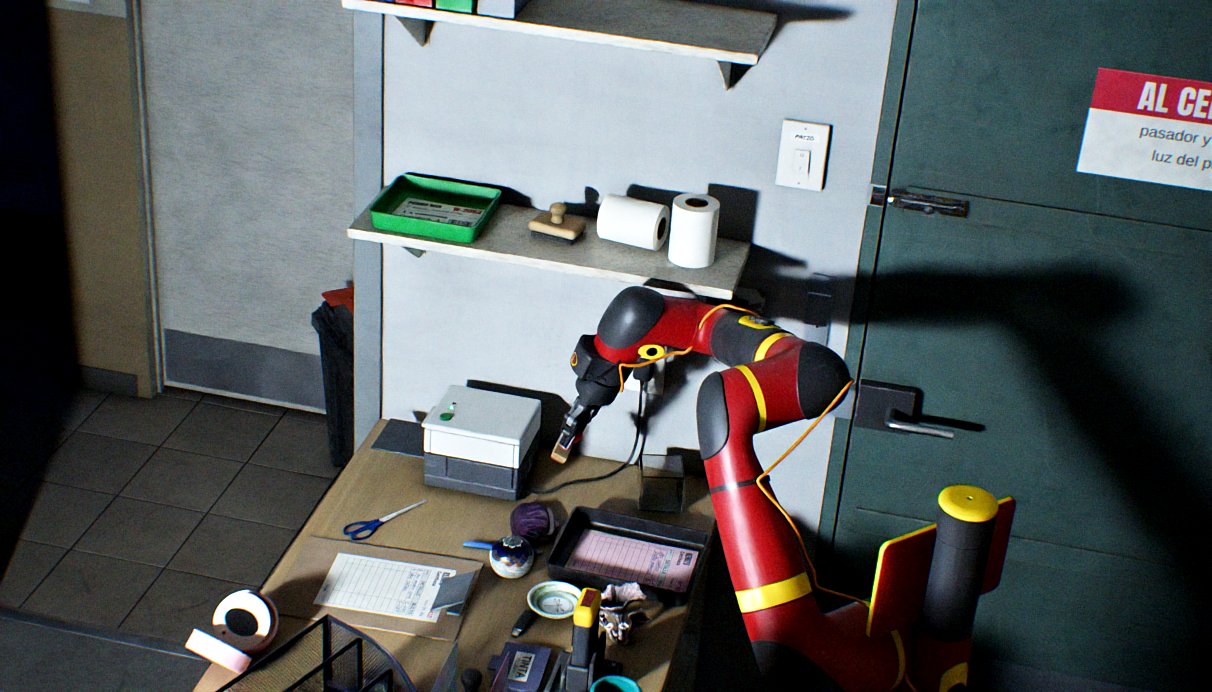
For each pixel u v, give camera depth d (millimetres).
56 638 4084
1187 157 2894
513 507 3252
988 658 3433
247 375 4991
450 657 2153
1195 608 3277
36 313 5421
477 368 3394
